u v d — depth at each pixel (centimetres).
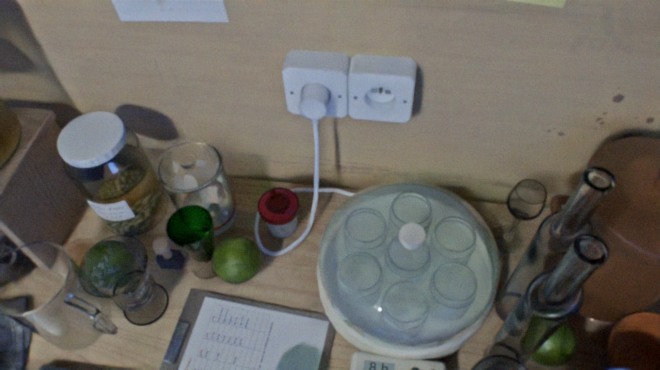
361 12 59.3
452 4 56.7
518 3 55.3
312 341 71.3
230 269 71.9
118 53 70.2
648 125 66.9
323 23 61.3
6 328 73.2
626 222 55.6
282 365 69.5
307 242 81.0
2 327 73.2
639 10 53.7
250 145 83.0
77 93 78.4
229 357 70.4
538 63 61.5
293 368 69.2
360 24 60.7
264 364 69.7
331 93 65.8
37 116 75.3
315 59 64.1
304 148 81.7
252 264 73.0
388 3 57.8
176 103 77.1
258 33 64.0
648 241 54.2
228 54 67.6
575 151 73.1
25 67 75.1
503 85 65.1
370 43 62.8
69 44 70.0
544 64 61.5
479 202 84.3
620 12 54.2
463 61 63.0
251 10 61.2
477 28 58.7
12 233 70.7
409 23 59.6
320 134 78.3
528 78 63.6
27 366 70.7
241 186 87.8
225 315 74.0
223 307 74.7
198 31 65.0
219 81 72.0
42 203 76.4
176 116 79.7
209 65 69.7
